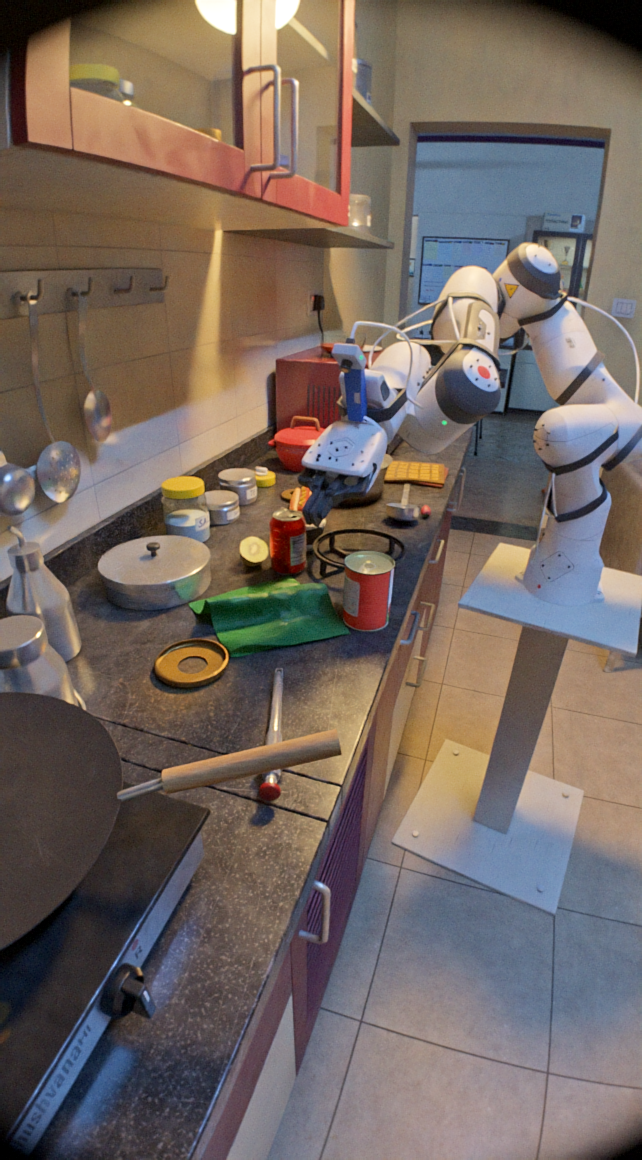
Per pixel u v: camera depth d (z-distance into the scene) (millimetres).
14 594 705
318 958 919
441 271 6100
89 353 916
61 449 850
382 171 2383
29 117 364
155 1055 363
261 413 1636
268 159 738
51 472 834
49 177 511
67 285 814
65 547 929
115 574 881
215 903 472
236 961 428
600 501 1000
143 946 404
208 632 838
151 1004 363
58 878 356
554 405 6079
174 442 1223
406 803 1598
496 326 861
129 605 886
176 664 763
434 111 2333
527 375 6019
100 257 887
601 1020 1070
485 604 1103
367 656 791
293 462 1497
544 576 1112
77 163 460
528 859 1422
